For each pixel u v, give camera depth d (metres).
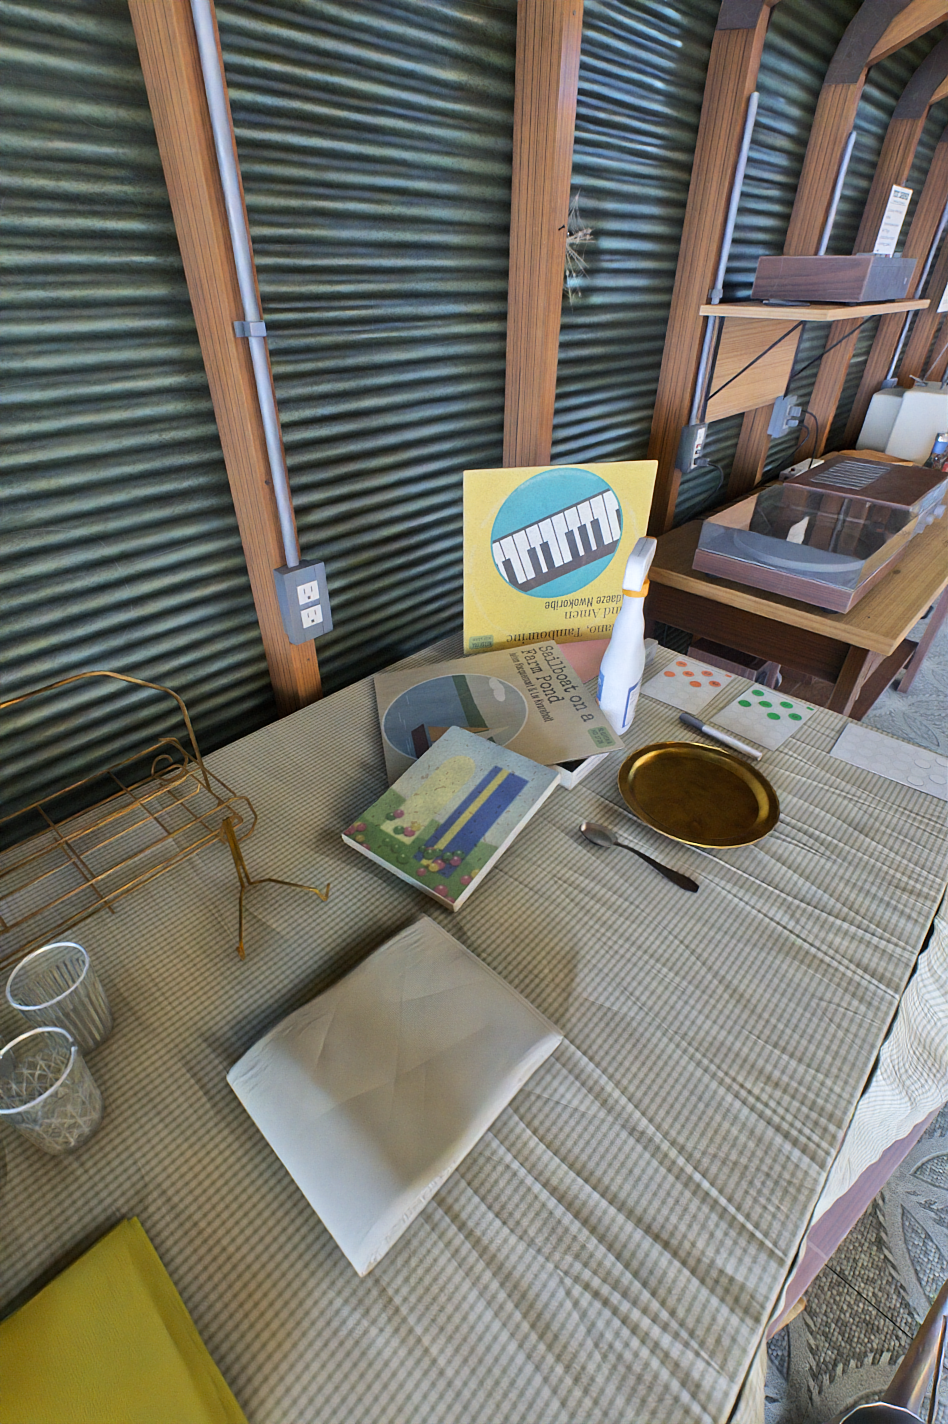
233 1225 0.453
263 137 0.778
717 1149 0.493
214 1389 0.379
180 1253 0.440
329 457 1.023
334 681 1.231
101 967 0.620
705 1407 0.382
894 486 1.658
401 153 0.910
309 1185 0.455
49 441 0.748
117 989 0.600
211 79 0.631
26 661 0.825
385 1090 0.505
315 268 0.889
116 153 0.684
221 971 0.617
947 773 0.861
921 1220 1.186
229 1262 0.436
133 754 0.985
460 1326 0.410
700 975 0.615
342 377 0.989
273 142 0.789
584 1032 0.569
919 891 0.700
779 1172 0.481
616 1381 0.391
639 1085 0.532
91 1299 0.412
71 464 0.773
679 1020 0.578
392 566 1.218
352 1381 0.390
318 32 0.778
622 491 1.008
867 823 0.785
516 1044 0.540
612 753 0.897
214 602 0.984
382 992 0.577
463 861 0.701
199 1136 0.499
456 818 0.746
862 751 0.900
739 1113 0.515
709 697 1.012
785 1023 0.577
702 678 1.059
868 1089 0.535
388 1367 0.395
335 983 0.585
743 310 1.373
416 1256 0.439
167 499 0.872
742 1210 0.462
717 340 1.535
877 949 0.640
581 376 1.410
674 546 1.680
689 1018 0.580
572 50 0.944
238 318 0.756
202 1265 0.435
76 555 0.815
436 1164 0.462
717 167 1.359
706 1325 0.411
